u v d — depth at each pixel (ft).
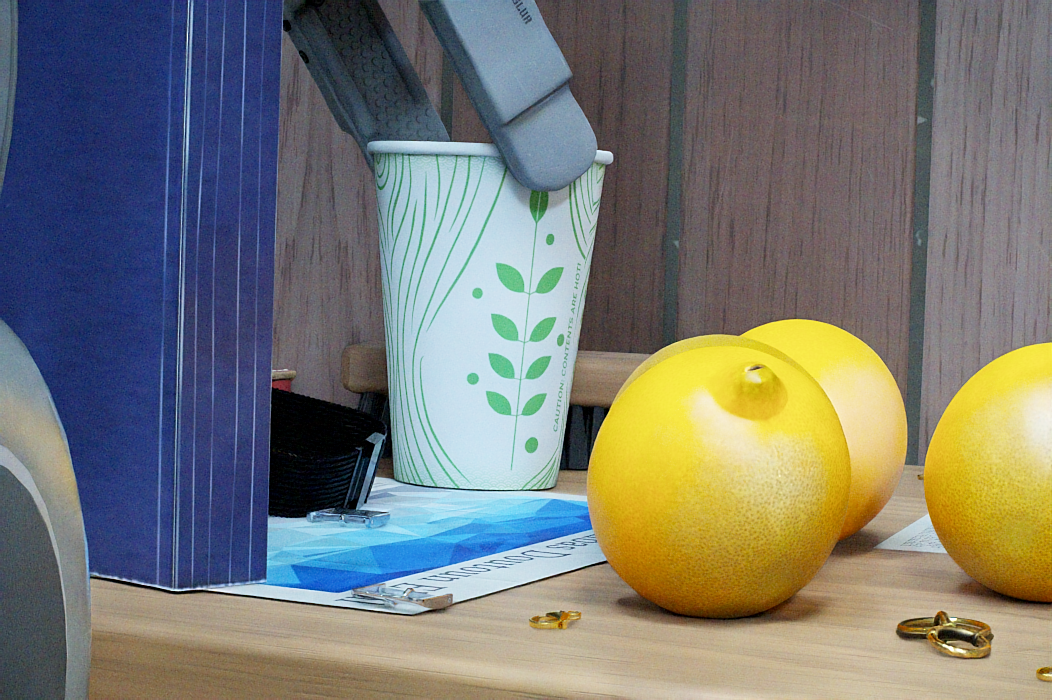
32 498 1.177
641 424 2.103
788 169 3.421
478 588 2.257
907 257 3.363
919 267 3.361
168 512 2.178
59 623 1.208
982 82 3.312
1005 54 3.298
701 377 2.104
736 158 3.450
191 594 2.187
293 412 2.801
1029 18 3.283
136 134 2.193
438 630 2.064
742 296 3.455
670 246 3.499
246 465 2.218
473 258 2.884
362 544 2.489
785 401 2.093
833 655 2.008
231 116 2.182
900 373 3.372
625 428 2.115
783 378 2.115
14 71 1.284
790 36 3.412
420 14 3.628
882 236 3.374
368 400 3.237
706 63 3.461
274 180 2.218
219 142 2.175
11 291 2.307
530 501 2.848
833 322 3.406
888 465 2.504
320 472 2.646
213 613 2.101
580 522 2.695
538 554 2.465
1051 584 2.232
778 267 3.433
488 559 2.423
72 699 1.247
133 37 2.192
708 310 3.475
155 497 2.189
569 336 2.951
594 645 2.022
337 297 3.700
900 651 2.032
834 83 3.391
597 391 3.150
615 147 3.519
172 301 2.168
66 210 2.255
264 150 2.208
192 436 2.177
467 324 2.894
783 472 2.075
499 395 2.907
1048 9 3.273
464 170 2.872
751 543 2.082
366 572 2.322
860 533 2.696
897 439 2.513
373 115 3.067
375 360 3.234
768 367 2.085
